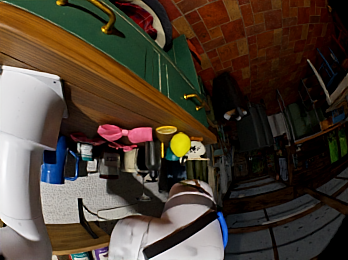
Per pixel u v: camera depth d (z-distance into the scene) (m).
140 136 0.262
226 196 3.019
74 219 0.350
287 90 1.424
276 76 1.175
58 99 0.126
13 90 0.063
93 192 0.484
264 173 4.318
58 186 0.358
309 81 0.961
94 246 0.225
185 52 0.765
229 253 0.918
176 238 0.074
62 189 0.368
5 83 0.055
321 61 0.545
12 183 0.052
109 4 0.181
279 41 0.680
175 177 0.930
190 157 0.425
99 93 0.144
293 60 0.818
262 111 1.663
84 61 0.097
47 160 0.262
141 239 0.075
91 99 0.155
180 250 0.062
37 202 0.078
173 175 0.906
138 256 0.062
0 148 0.051
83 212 0.401
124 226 0.090
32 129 0.083
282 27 0.524
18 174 0.063
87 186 0.471
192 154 0.421
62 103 0.139
